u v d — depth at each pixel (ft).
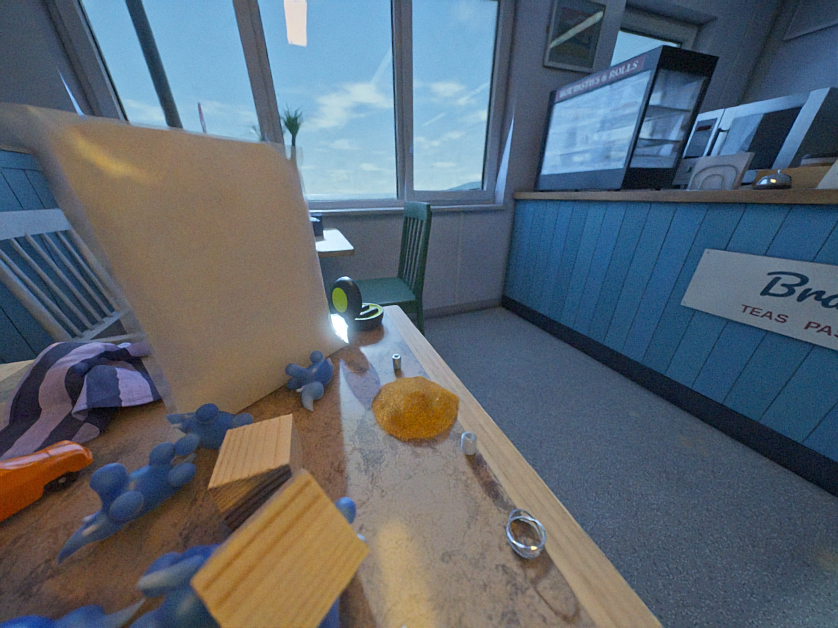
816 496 2.846
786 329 2.947
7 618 0.415
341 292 1.137
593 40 5.588
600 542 2.488
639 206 4.085
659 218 3.876
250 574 0.285
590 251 4.913
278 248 0.773
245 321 0.729
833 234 2.623
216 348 0.691
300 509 0.326
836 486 2.824
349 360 1.029
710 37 6.582
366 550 0.333
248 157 0.702
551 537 0.499
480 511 0.538
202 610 0.339
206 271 0.636
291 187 0.801
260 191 0.718
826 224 2.649
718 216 3.322
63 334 2.934
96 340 3.092
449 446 0.676
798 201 2.712
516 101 5.561
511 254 6.901
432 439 0.695
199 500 0.566
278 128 4.690
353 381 0.914
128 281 0.564
